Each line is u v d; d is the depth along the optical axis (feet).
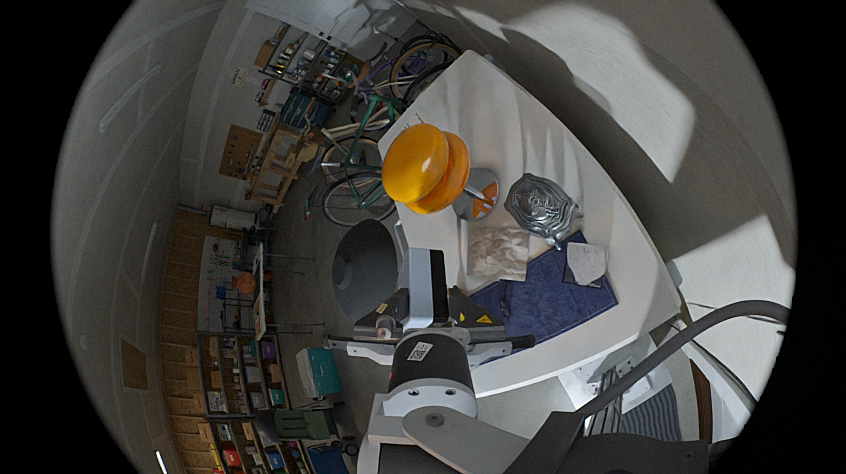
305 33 9.005
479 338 0.608
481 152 2.204
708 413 1.099
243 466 7.202
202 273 14.148
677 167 0.893
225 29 6.843
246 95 11.041
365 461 0.242
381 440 0.255
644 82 0.713
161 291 10.592
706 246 0.870
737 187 0.378
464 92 2.476
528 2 1.029
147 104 4.029
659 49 0.430
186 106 8.892
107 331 2.563
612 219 1.345
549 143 1.742
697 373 1.663
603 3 0.497
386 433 0.263
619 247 1.286
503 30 2.001
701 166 0.625
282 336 14.227
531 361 1.559
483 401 4.423
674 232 1.421
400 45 9.790
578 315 1.399
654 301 1.046
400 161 1.557
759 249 0.285
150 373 5.908
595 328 1.300
